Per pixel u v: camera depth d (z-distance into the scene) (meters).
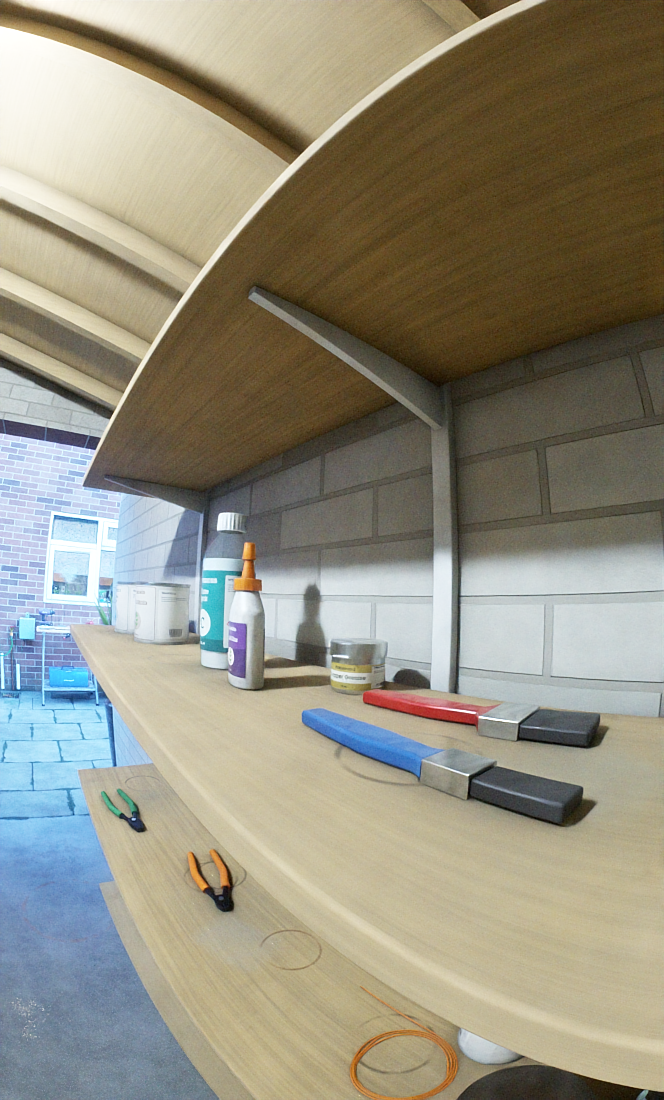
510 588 0.368
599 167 0.133
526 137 0.129
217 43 0.300
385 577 0.494
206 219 0.733
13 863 0.987
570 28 0.051
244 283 0.274
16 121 0.353
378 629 0.493
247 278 0.269
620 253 0.196
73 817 1.518
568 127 0.113
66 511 4.013
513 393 0.381
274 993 0.264
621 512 0.292
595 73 0.073
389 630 0.479
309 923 0.095
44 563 3.800
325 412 0.519
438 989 0.058
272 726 0.269
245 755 0.211
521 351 0.349
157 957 0.288
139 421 0.529
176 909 0.393
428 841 0.125
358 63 0.348
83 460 4.171
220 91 0.409
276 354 0.382
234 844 0.134
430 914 0.083
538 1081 0.074
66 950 0.659
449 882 0.099
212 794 0.158
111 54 0.260
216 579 0.482
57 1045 0.271
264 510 0.733
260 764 0.199
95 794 0.679
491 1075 0.091
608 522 0.301
